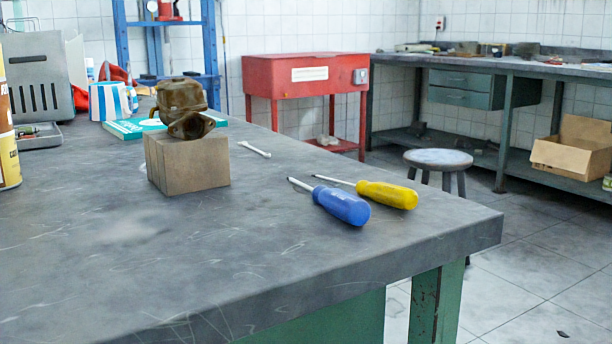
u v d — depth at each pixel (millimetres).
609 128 3030
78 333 340
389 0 4255
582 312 1875
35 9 2880
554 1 3334
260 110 3861
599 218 2799
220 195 622
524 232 2645
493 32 3832
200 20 3435
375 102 4461
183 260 449
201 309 371
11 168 653
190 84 614
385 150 4448
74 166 766
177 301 381
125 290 398
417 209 563
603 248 2416
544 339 1725
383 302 687
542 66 2803
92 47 3112
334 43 4068
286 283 408
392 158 4175
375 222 528
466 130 4233
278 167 742
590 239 2527
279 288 405
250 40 3670
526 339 1732
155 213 564
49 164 780
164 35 3133
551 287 2076
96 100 1132
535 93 3451
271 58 3209
